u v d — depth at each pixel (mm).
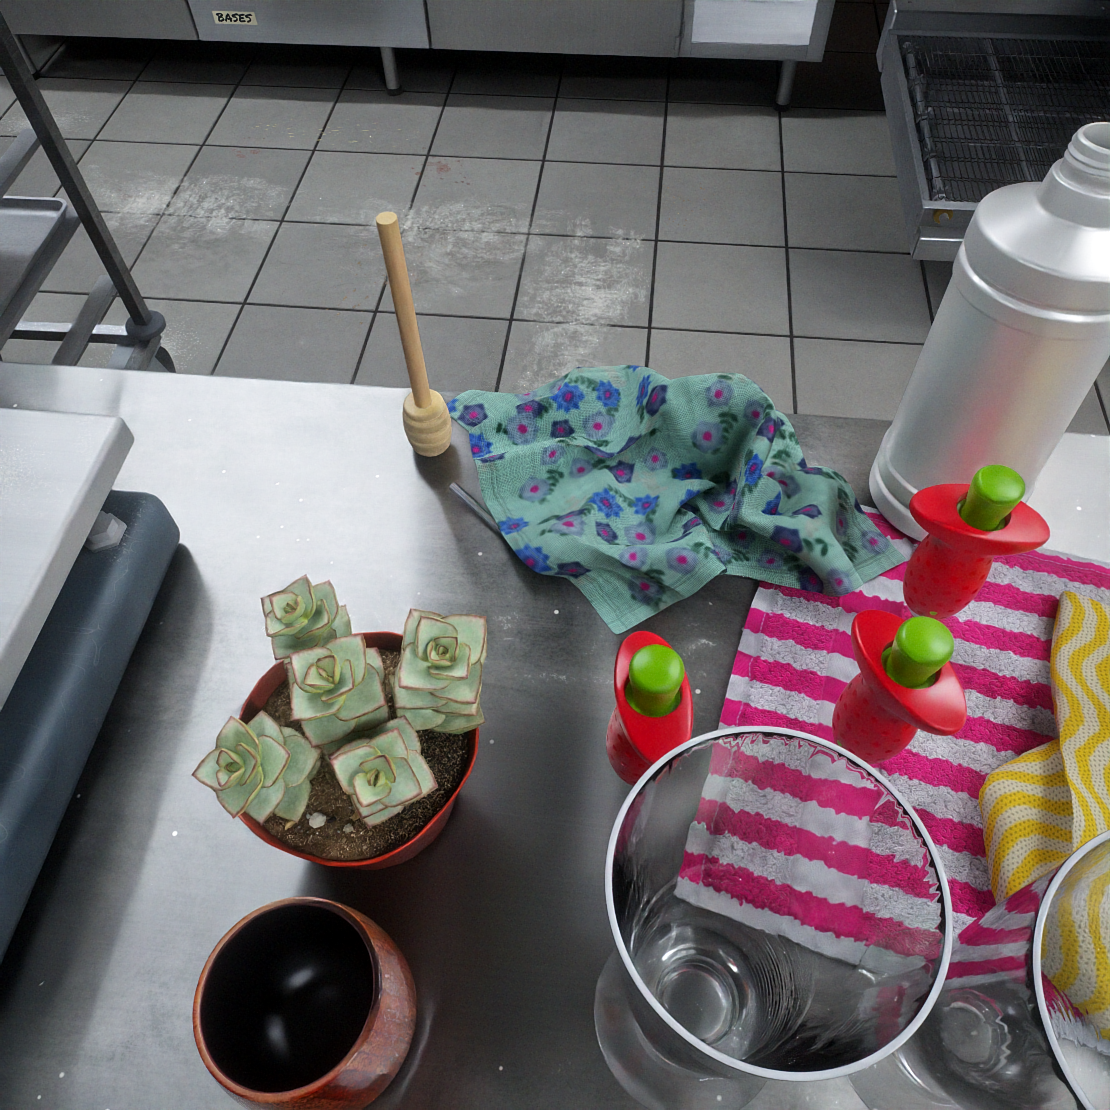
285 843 364
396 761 332
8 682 391
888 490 494
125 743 448
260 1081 346
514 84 2497
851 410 1783
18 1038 375
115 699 462
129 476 546
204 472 546
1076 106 1995
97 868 413
